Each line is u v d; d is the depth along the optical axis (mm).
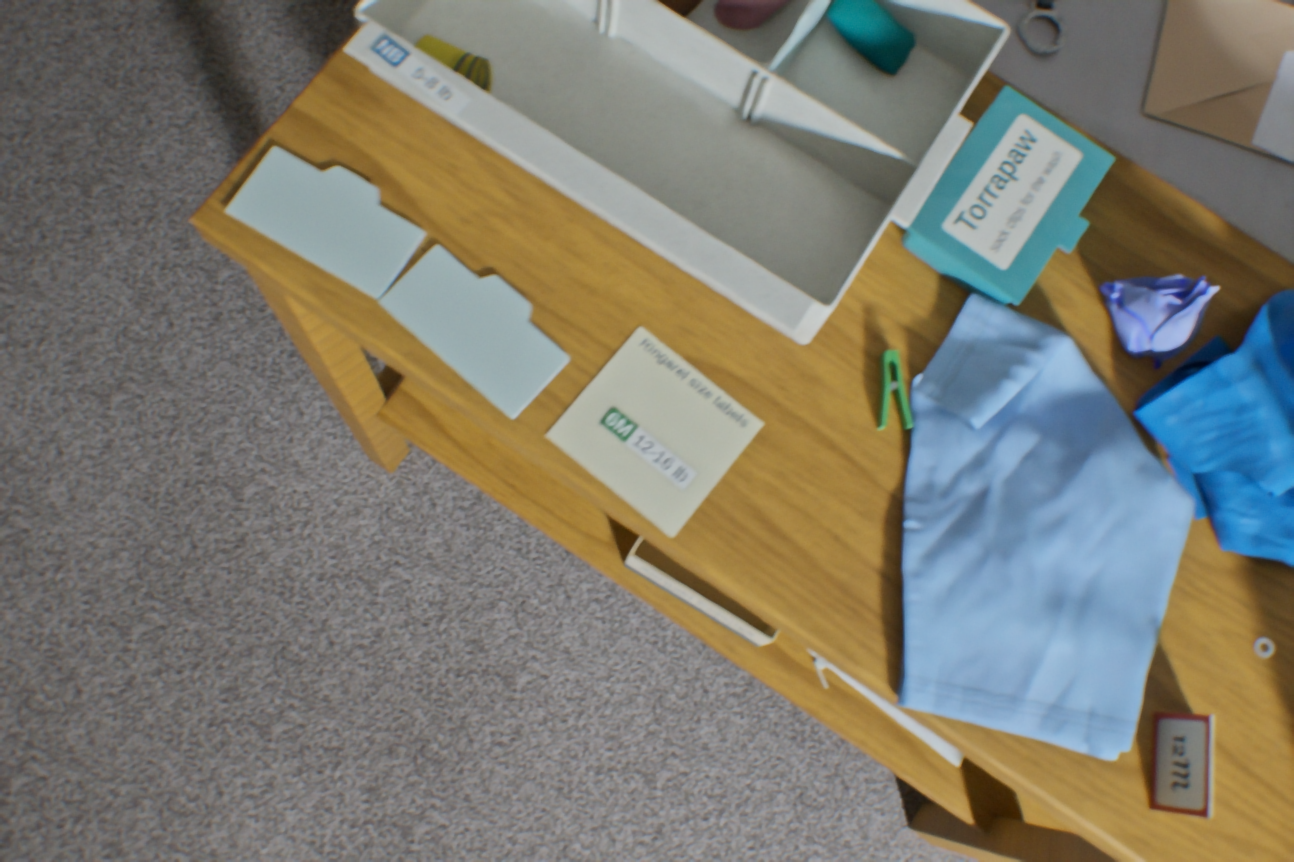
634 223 703
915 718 729
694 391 750
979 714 711
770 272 704
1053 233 769
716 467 738
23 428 1429
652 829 1379
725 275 700
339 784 1357
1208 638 741
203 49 1587
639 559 1145
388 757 1370
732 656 1204
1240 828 711
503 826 1363
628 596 1448
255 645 1389
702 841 1381
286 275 744
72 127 1539
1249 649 742
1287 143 1026
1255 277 814
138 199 1521
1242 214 1010
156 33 1586
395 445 1386
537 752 1389
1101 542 729
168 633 1383
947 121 744
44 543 1396
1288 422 733
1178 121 1023
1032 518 726
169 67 1575
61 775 1330
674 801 1389
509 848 1357
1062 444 748
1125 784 711
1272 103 1036
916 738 1200
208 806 1337
